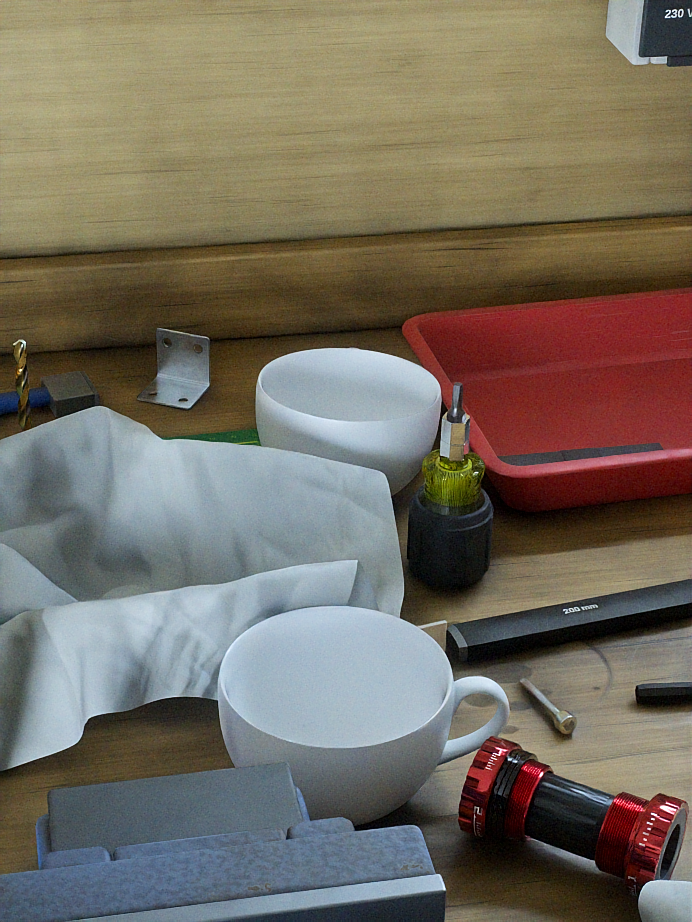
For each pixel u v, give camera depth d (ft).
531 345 3.940
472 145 4.049
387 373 3.582
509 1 3.902
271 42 3.847
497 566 3.340
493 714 2.983
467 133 4.033
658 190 4.192
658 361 4.001
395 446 3.335
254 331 4.057
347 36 3.872
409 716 2.845
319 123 3.955
